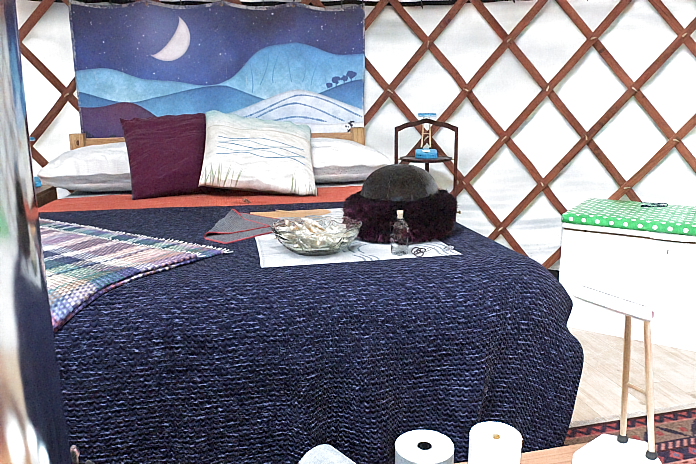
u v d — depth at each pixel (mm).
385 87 3094
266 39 2895
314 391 1104
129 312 1061
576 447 867
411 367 1157
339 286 1159
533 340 1205
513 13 2958
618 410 1823
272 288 1137
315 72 2981
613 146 2937
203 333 1068
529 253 3185
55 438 224
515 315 1193
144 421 1062
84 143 2759
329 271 1200
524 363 1211
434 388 1179
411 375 1161
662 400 1878
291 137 2406
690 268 2224
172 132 2338
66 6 2758
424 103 3135
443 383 1178
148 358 1044
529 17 2897
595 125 2902
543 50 2964
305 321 1109
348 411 1138
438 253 1321
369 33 3084
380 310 1142
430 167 3200
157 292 1101
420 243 1421
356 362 1119
